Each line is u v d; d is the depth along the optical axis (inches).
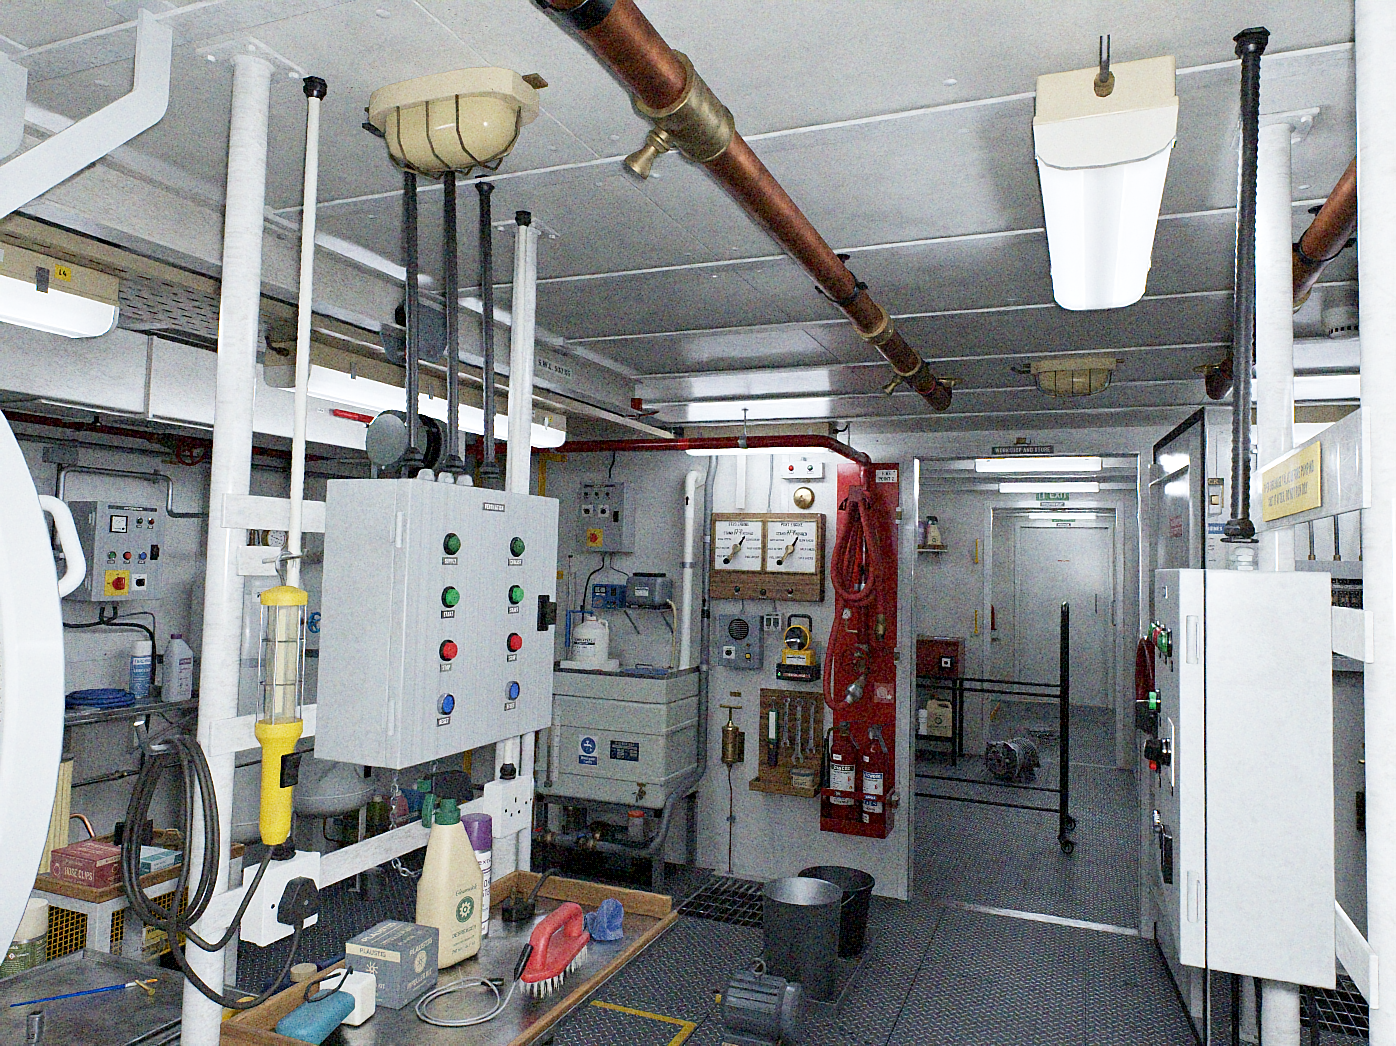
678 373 117.80
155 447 141.16
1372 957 28.32
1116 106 42.69
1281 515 40.66
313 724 47.85
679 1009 119.95
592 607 184.03
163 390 103.56
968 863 182.42
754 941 142.10
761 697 172.86
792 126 51.04
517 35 42.84
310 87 46.92
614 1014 118.17
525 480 66.27
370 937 48.97
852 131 50.42
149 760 42.22
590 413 137.06
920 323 91.50
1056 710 385.98
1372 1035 29.01
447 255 54.98
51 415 102.51
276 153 56.20
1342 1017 137.35
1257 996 47.41
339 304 71.71
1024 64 44.19
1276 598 33.47
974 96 47.30
